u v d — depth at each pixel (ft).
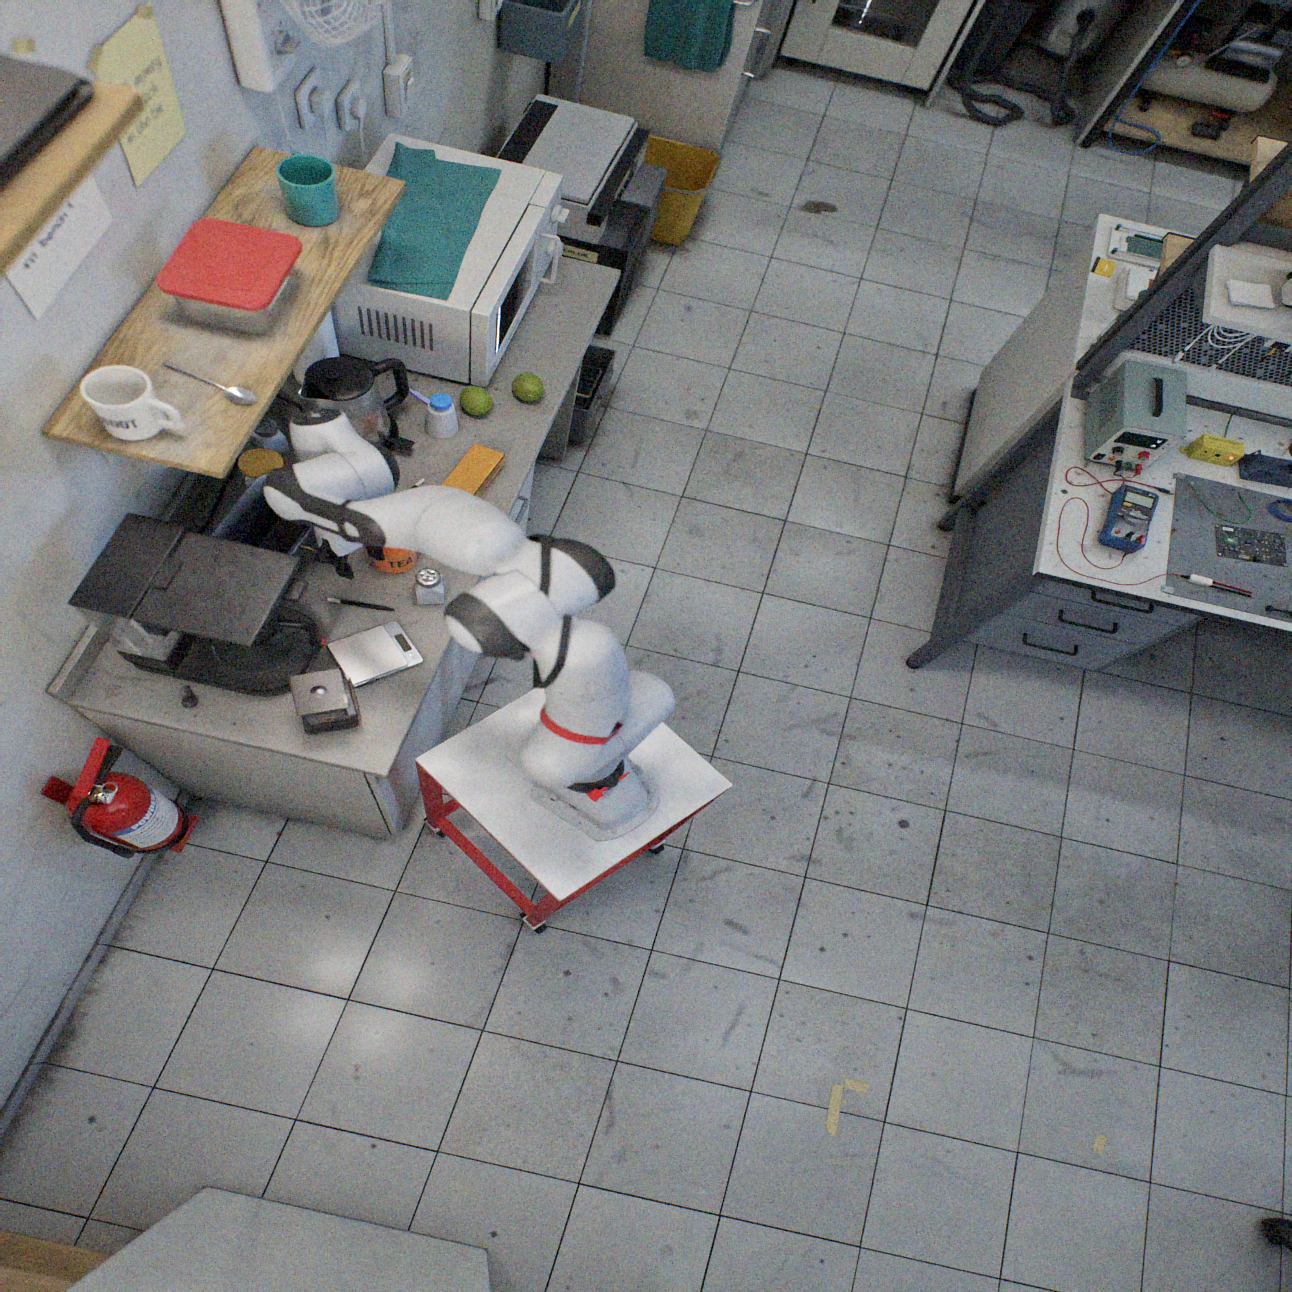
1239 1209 8.016
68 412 4.734
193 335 4.997
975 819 9.167
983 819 9.183
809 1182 7.763
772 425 10.816
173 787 8.113
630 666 9.438
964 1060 8.269
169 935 8.013
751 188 12.317
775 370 11.142
